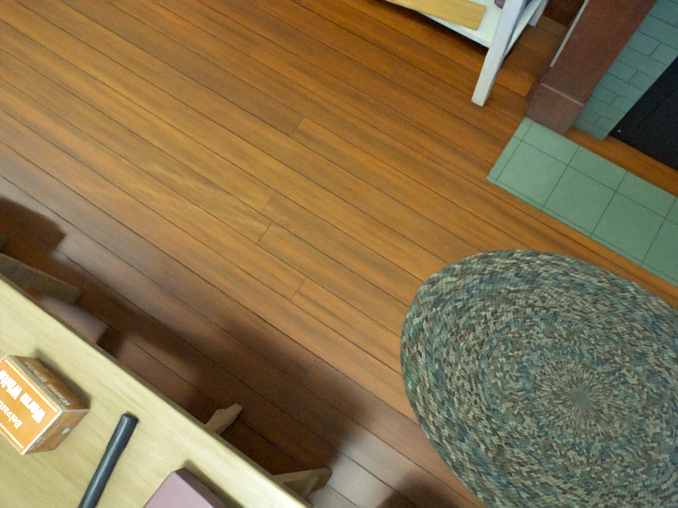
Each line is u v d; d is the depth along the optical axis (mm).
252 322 1406
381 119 1562
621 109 1368
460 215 1468
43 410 576
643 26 1131
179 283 1444
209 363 1381
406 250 1446
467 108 1561
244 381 1364
